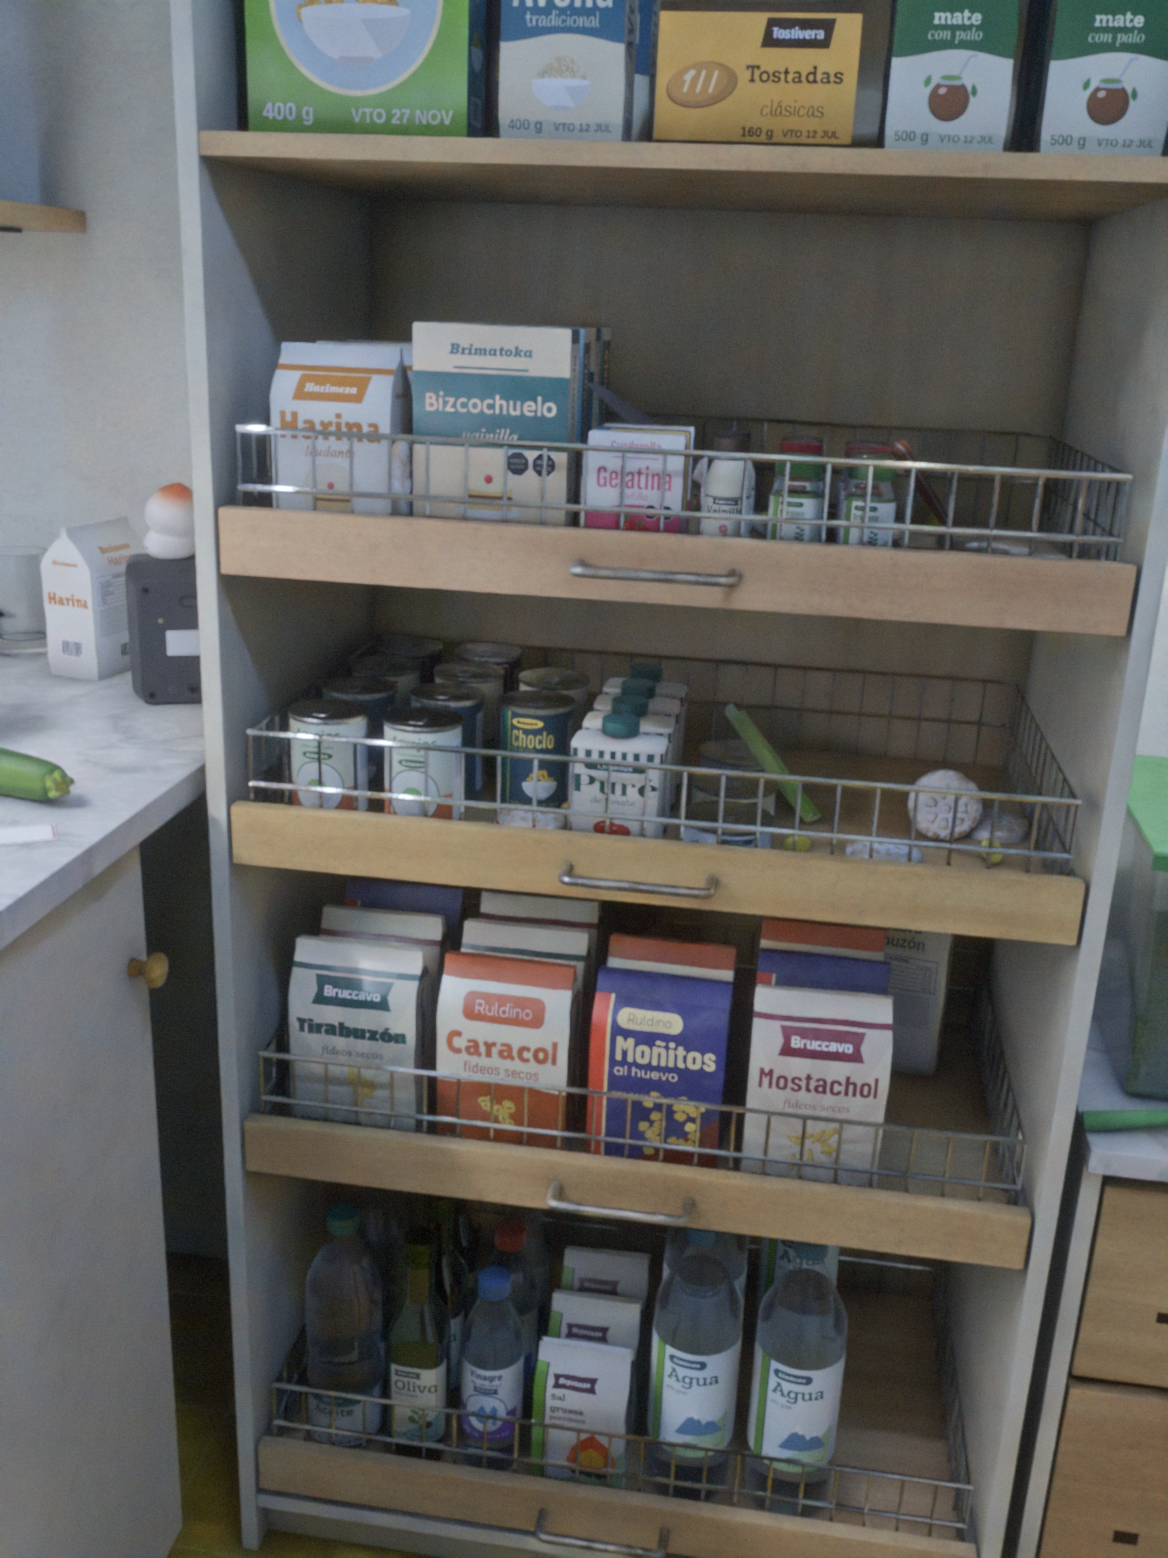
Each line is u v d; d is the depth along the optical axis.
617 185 1.249
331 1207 1.519
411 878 1.293
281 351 1.339
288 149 1.118
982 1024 1.609
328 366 1.221
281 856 1.307
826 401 1.549
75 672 1.599
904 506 1.571
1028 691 1.596
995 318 1.498
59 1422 1.202
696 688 1.670
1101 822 1.182
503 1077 1.388
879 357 1.527
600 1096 1.381
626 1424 1.509
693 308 1.541
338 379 1.214
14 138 1.608
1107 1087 1.385
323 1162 1.403
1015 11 1.057
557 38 1.109
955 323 1.506
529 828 1.274
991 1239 1.316
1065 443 1.406
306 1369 1.644
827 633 1.626
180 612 1.484
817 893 1.238
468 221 1.549
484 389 1.188
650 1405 1.514
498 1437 1.527
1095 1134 1.303
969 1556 1.430
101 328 1.660
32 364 1.685
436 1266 1.580
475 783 1.422
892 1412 1.659
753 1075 1.344
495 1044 1.378
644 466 1.187
